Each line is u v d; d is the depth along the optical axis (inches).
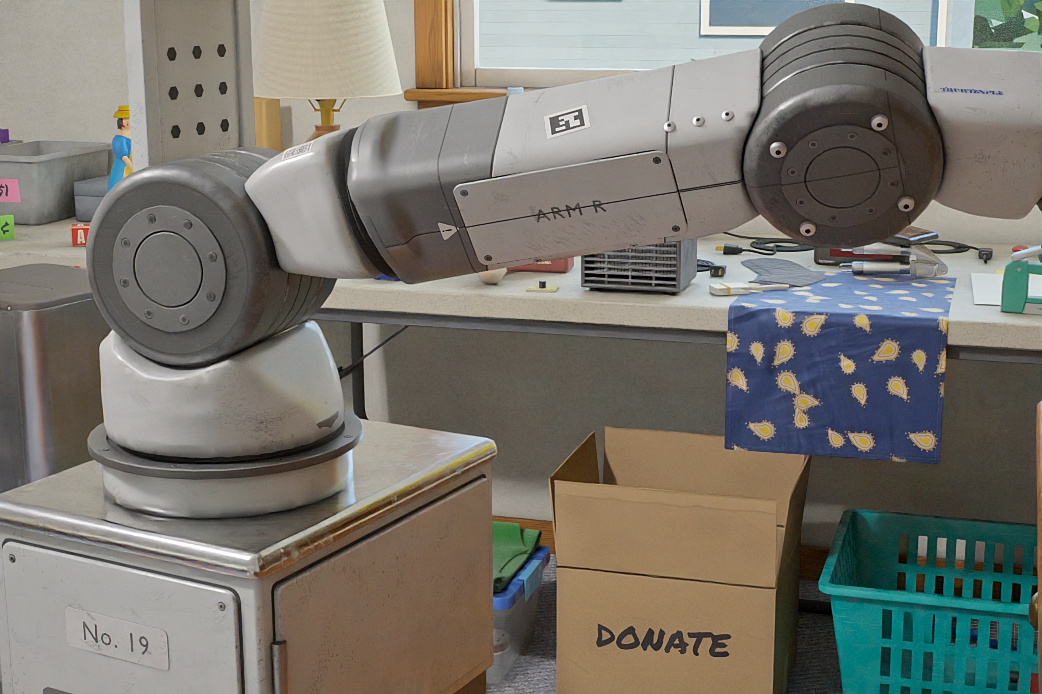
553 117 34.09
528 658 121.04
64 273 115.69
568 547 110.46
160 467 35.88
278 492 36.56
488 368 141.08
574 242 34.49
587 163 33.16
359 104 139.29
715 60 34.00
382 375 144.18
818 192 32.40
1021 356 98.60
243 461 36.49
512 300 106.29
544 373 139.67
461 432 143.14
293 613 35.22
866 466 133.22
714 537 107.05
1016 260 99.46
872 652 106.25
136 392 36.24
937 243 125.02
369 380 144.66
